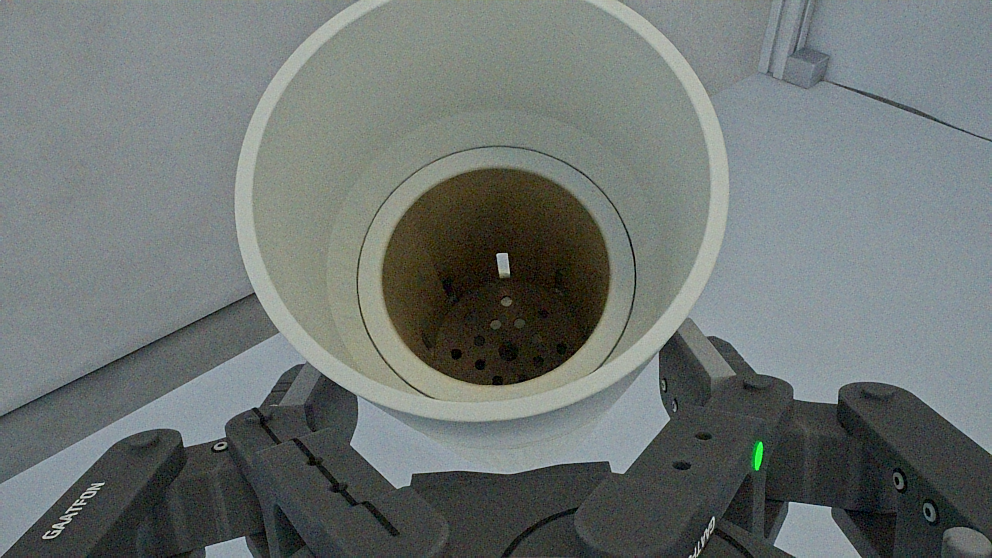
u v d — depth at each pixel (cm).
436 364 25.7
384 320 16.5
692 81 12.0
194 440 62.4
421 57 14.6
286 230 13.4
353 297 16.6
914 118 92.1
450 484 10.8
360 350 15.8
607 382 10.6
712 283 72.6
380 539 8.3
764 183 84.2
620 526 8.2
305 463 10.6
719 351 15.9
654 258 16.0
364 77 14.2
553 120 16.8
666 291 14.4
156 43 139.6
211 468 12.6
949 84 88.7
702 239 11.2
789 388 12.9
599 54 13.7
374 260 17.0
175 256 165.5
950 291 69.8
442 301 24.7
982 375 62.4
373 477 10.0
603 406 14.0
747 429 10.6
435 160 17.7
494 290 26.4
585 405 11.6
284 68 12.5
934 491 9.8
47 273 149.8
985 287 69.9
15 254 144.0
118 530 10.5
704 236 11.2
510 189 18.7
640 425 60.7
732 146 90.2
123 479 11.5
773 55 101.3
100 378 166.9
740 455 10.0
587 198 17.2
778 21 97.7
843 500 12.5
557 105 16.2
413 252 19.4
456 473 11.3
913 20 88.8
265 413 13.1
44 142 136.7
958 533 8.9
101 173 145.9
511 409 10.6
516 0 13.2
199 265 170.6
